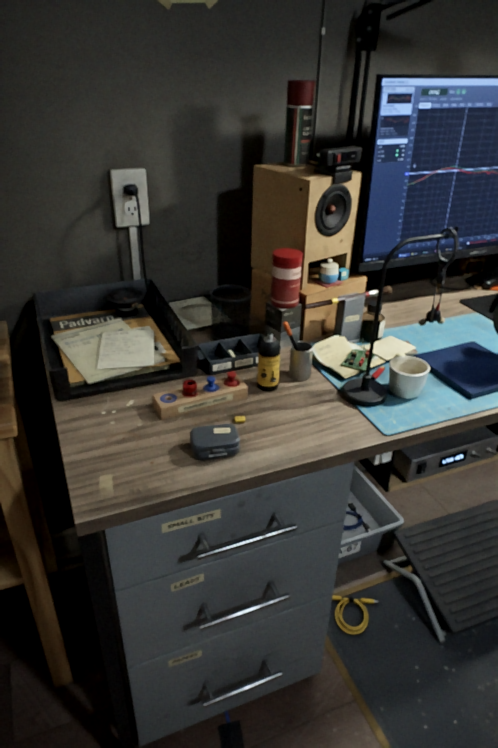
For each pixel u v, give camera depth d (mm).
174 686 1045
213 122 1148
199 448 784
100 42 1002
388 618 1413
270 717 1199
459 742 1164
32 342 1232
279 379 997
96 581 798
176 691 1056
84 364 993
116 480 759
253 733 1170
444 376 994
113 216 1164
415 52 1242
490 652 1340
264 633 1075
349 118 1230
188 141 1148
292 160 1073
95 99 1044
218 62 1095
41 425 1345
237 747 1145
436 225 1164
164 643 966
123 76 1043
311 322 1111
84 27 982
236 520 878
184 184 1189
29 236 1120
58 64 994
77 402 920
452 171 1117
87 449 815
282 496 893
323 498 937
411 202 1113
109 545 798
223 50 1088
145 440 836
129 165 1126
